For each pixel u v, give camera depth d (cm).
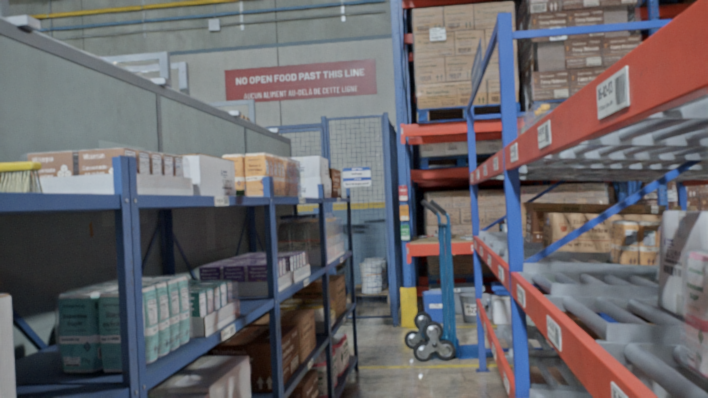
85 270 203.9
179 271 277.8
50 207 109.5
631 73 84.2
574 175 410.0
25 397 130.2
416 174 794.7
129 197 137.1
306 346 324.1
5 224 167.1
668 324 144.6
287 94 929.5
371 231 915.6
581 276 231.2
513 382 257.4
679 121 134.2
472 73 386.9
